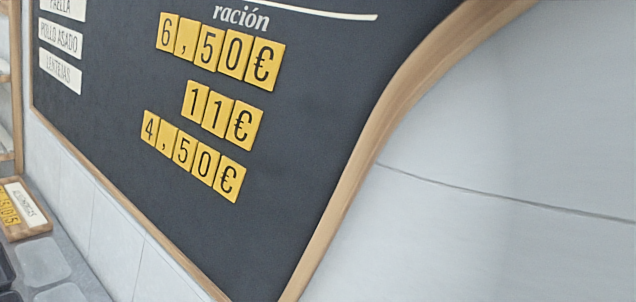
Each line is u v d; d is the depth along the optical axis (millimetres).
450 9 314
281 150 466
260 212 514
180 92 617
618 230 311
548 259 326
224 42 515
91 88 899
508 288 341
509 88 316
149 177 745
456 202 340
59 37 1002
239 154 529
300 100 428
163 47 628
